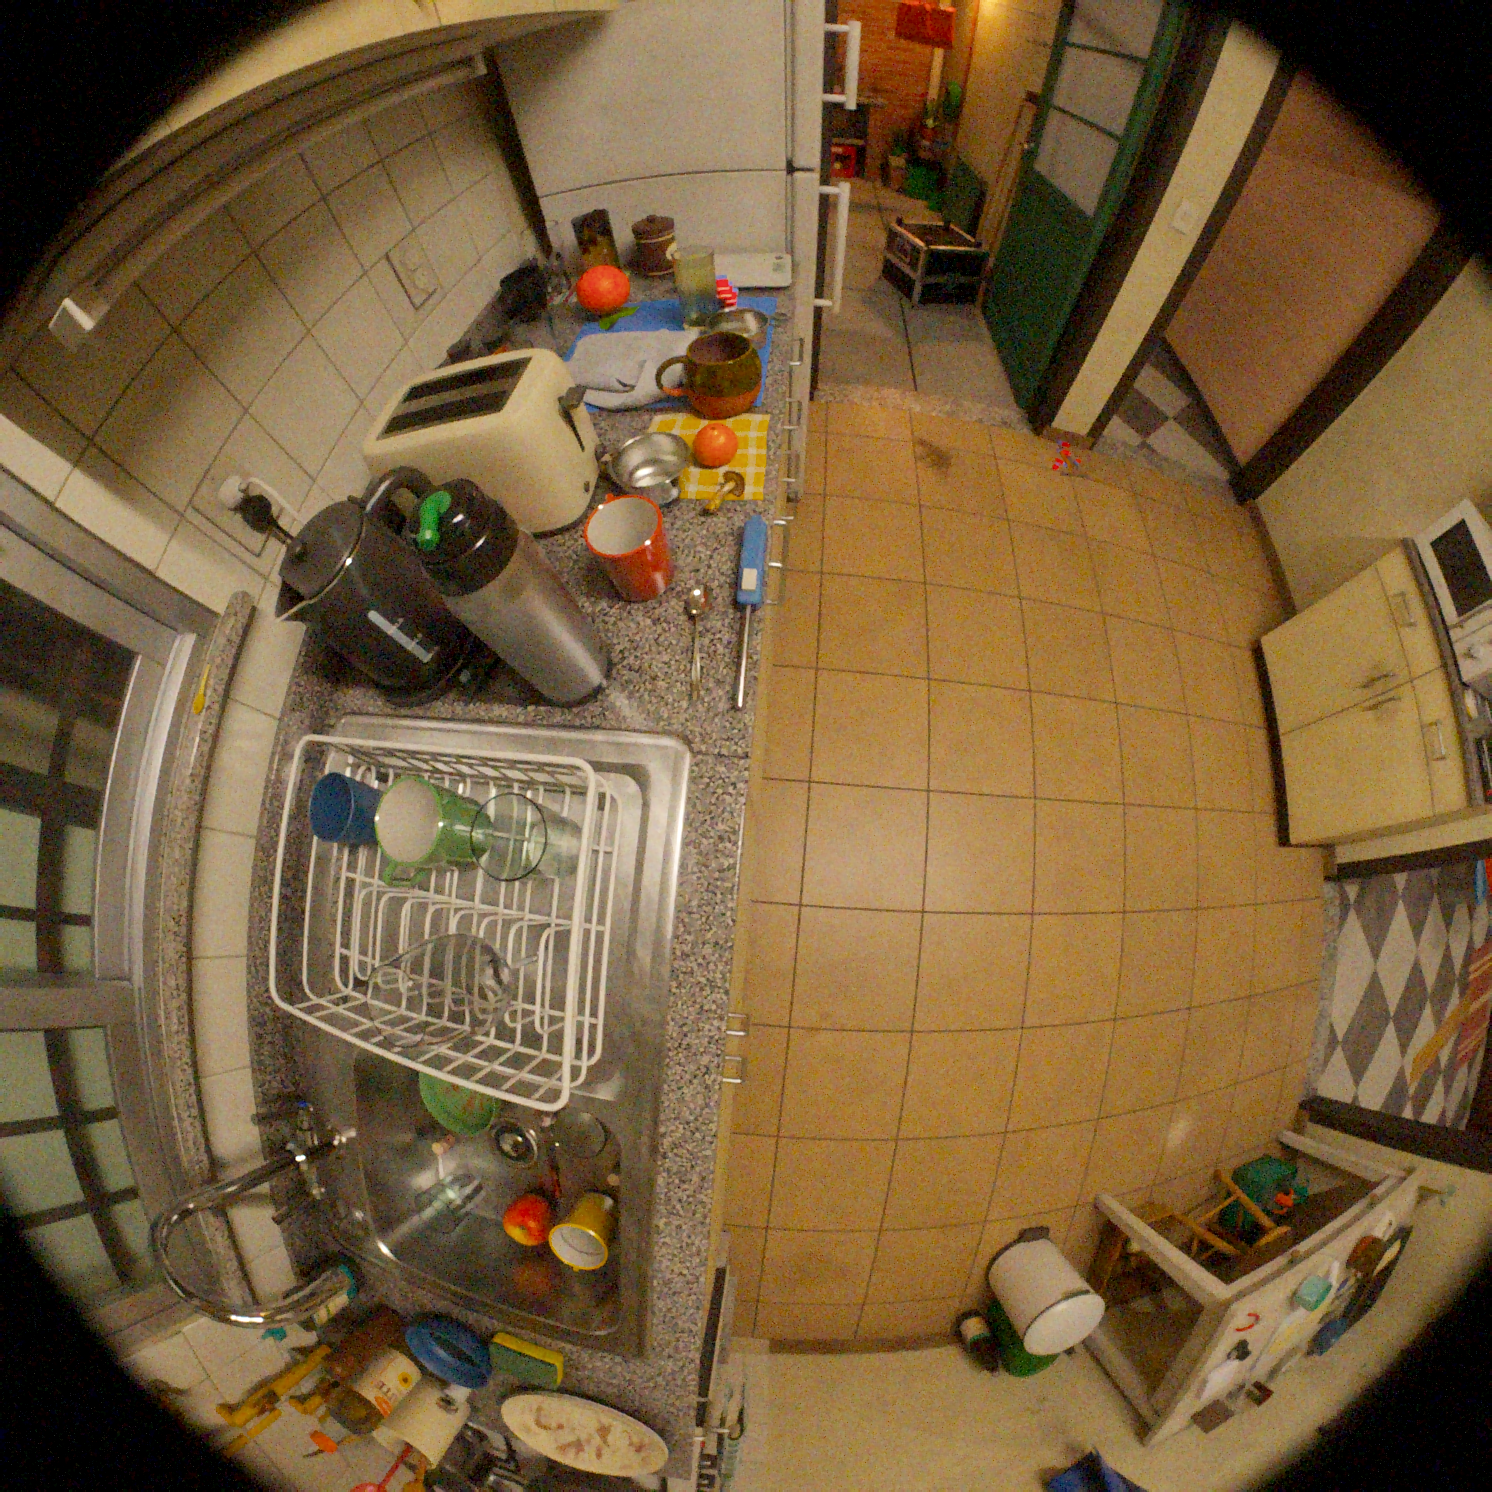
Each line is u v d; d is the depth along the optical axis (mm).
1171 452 1742
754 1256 1105
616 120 437
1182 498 1672
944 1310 1014
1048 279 1282
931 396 1783
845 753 1446
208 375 241
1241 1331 326
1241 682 1468
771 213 665
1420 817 666
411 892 478
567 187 575
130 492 204
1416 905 1180
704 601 562
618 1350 355
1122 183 663
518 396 421
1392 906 1202
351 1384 190
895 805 1409
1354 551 1068
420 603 458
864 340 1885
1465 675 494
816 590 1565
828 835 1396
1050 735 1441
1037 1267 909
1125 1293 862
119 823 269
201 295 173
